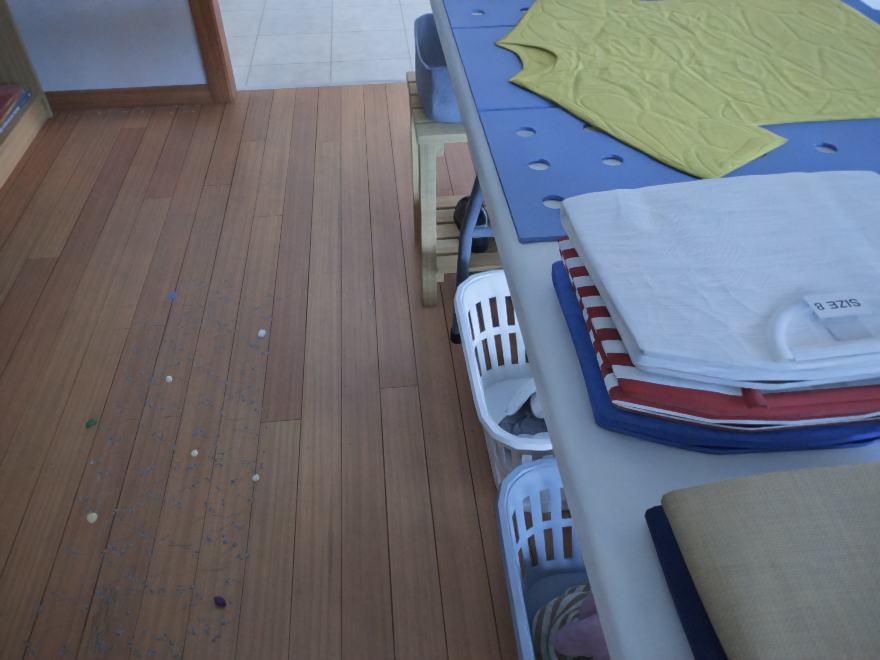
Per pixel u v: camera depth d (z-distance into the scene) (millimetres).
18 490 1263
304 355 1511
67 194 1990
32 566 1155
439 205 1736
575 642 953
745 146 659
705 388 374
